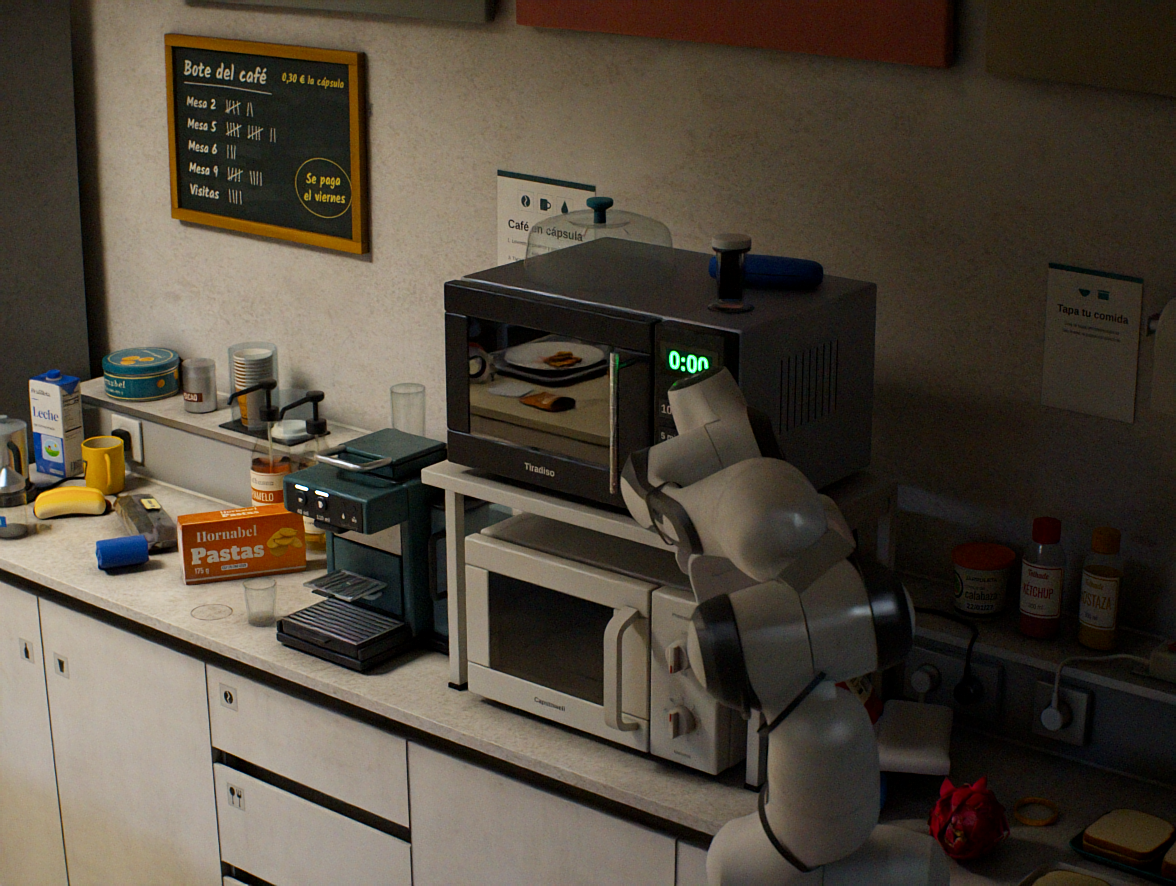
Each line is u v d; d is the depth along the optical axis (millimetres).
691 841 2944
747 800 2882
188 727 3551
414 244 3793
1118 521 3036
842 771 2016
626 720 2983
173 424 4068
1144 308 2929
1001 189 3029
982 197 3052
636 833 2949
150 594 3596
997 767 2962
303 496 3301
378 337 3907
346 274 3921
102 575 3679
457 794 3163
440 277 3772
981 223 3064
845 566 2050
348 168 3836
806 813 2061
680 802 2879
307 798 3473
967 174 3059
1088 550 3079
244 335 4143
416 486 3298
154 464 4145
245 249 4082
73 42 4272
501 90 3579
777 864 2158
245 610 3530
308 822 3408
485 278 3004
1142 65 2802
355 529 3249
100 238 4361
